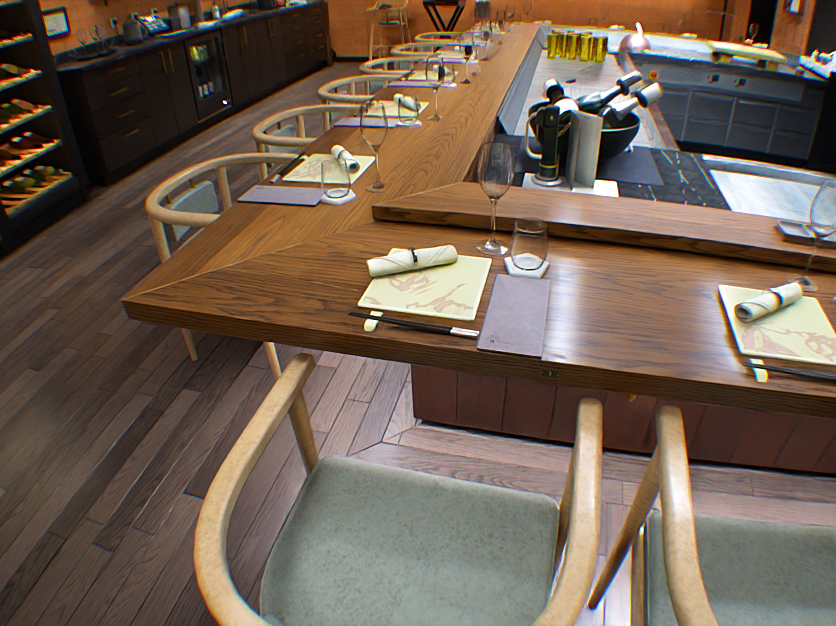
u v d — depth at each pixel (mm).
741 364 824
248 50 5037
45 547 1338
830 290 995
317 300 1004
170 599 1245
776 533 884
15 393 1872
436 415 1683
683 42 3923
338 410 1808
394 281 1028
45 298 2437
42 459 1609
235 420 1774
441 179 1358
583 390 1479
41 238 3012
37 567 1283
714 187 1505
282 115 2454
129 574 1296
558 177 1504
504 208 1209
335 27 6912
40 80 2950
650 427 1499
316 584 858
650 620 791
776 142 3601
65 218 3237
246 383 1924
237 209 1357
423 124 1919
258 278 1075
